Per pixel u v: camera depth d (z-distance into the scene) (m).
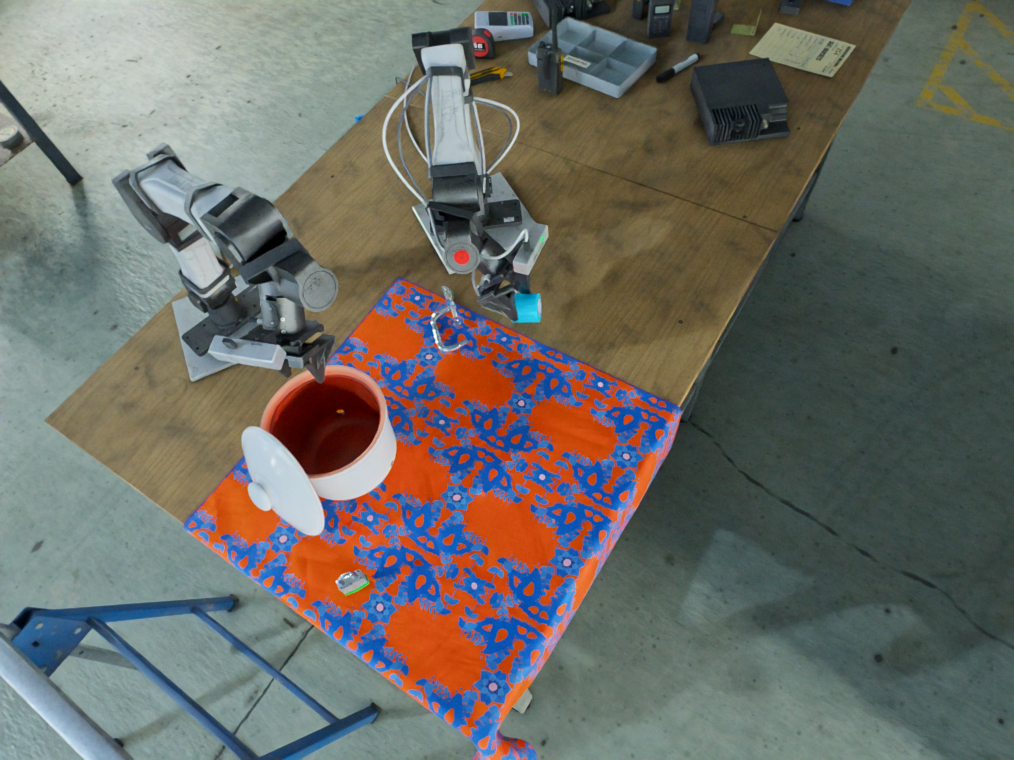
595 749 1.635
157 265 2.644
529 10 1.795
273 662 1.816
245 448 1.022
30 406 2.345
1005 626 1.687
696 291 1.259
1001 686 1.621
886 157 2.563
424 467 1.123
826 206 2.465
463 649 0.967
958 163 2.511
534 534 1.045
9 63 3.527
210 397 1.241
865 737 1.593
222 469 1.160
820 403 2.056
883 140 2.611
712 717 1.646
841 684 1.656
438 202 1.015
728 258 1.292
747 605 1.773
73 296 2.601
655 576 1.835
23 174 3.027
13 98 2.608
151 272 2.627
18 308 2.596
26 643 1.310
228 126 3.063
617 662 1.732
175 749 1.727
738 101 1.446
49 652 1.373
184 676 1.819
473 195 1.008
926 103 2.695
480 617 0.988
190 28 3.532
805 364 2.131
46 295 2.618
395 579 1.030
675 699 1.674
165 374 1.279
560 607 0.982
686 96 1.551
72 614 1.390
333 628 0.998
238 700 1.774
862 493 1.898
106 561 2.015
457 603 1.002
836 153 2.600
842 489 1.910
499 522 1.061
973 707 1.604
